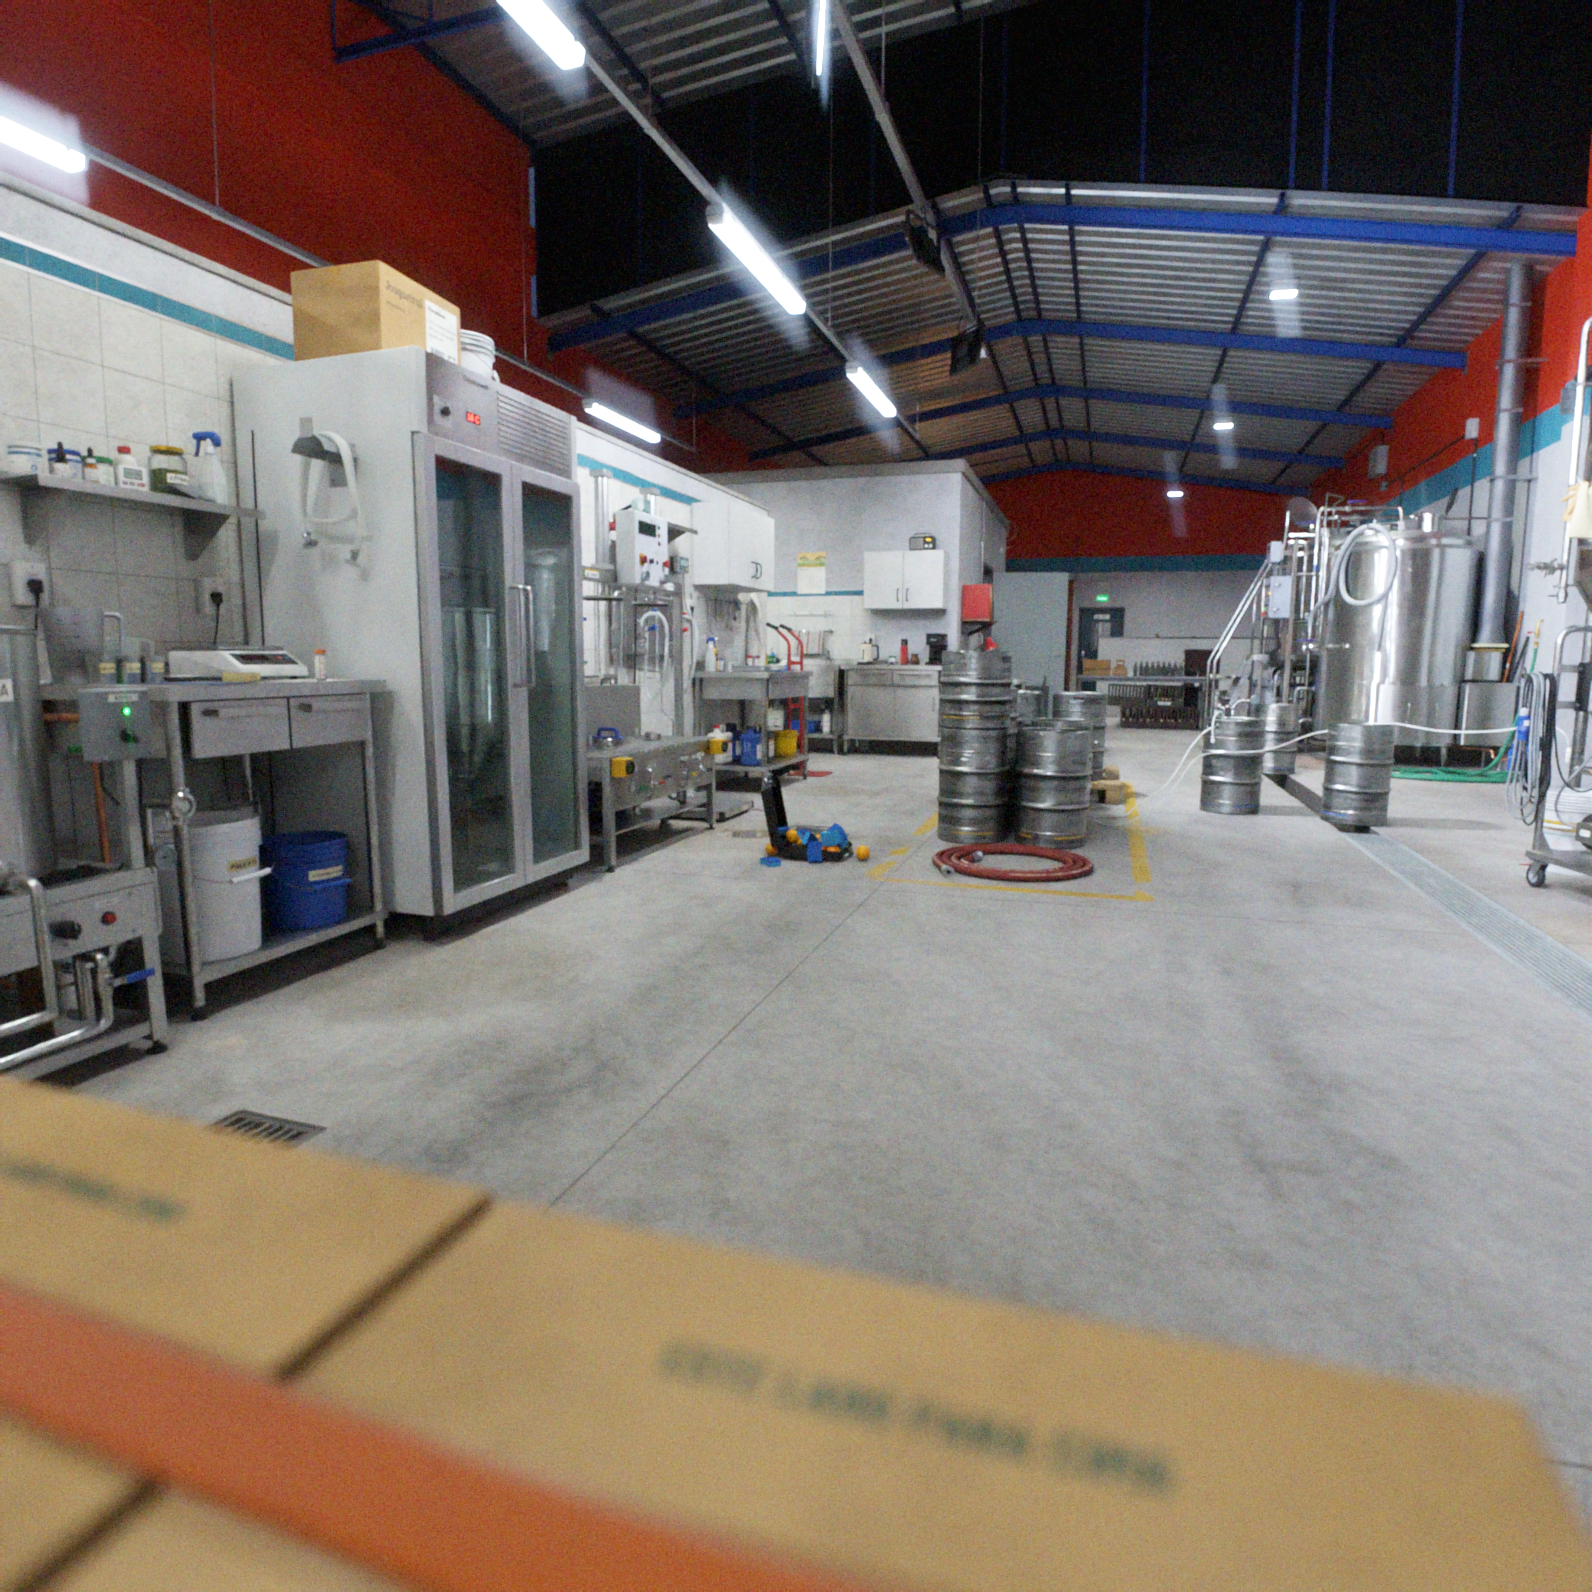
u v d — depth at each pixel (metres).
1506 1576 0.198
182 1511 0.213
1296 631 10.579
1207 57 7.620
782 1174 1.769
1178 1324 1.359
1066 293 10.574
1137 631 20.364
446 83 8.224
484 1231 0.327
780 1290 0.298
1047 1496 0.222
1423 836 5.274
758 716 7.891
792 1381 0.259
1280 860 4.613
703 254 9.141
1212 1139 1.899
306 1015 2.530
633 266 9.373
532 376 9.754
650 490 4.830
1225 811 6.008
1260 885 4.090
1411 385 11.595
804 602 10.084
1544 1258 1.494
